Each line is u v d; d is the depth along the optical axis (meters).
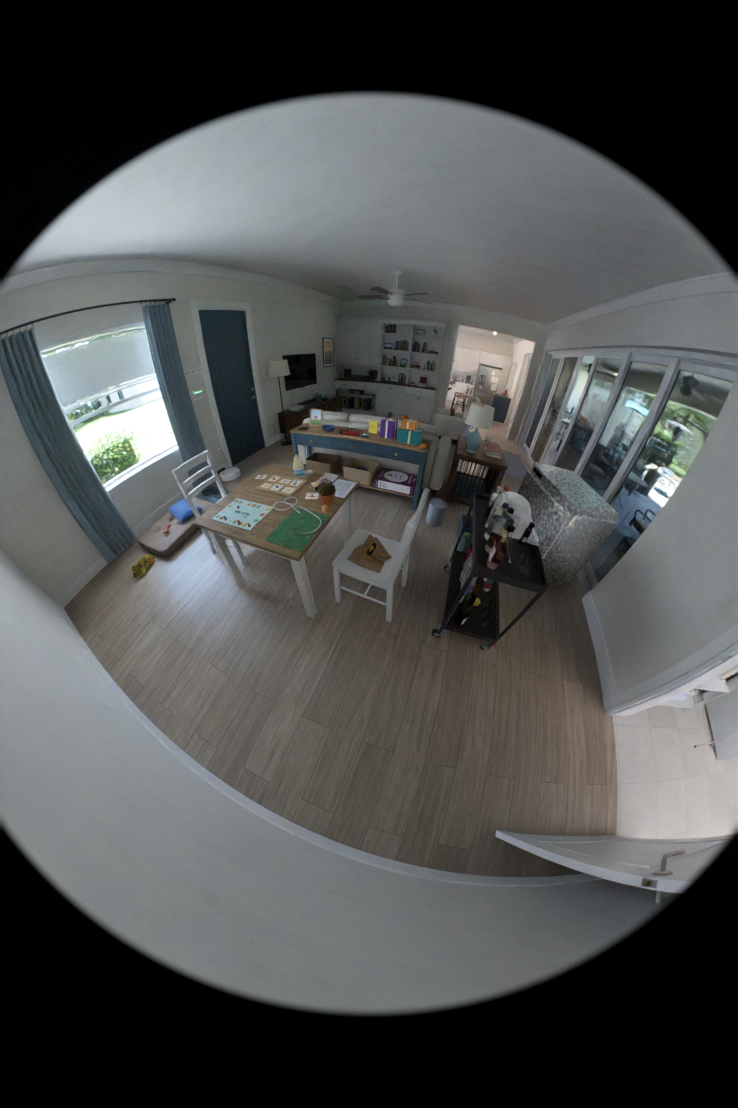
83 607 1.540
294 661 1.530
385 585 1.518
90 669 1.009
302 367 4.244
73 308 0.709
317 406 5.063
